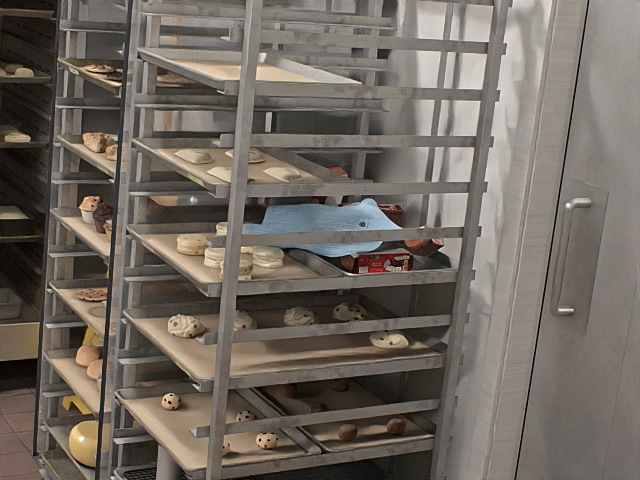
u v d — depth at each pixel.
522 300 2.754
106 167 2.966
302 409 3.020
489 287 2.821
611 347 2.574
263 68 2.792
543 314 2.760
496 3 2.618
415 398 3.100
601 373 2.603
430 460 3.052
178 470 2.834
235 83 2.385
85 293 3.356
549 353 2.747
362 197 3.285
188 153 2.729
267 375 2.602
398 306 3.152
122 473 3.018
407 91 2.583
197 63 2.757
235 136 2.409
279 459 2.686
